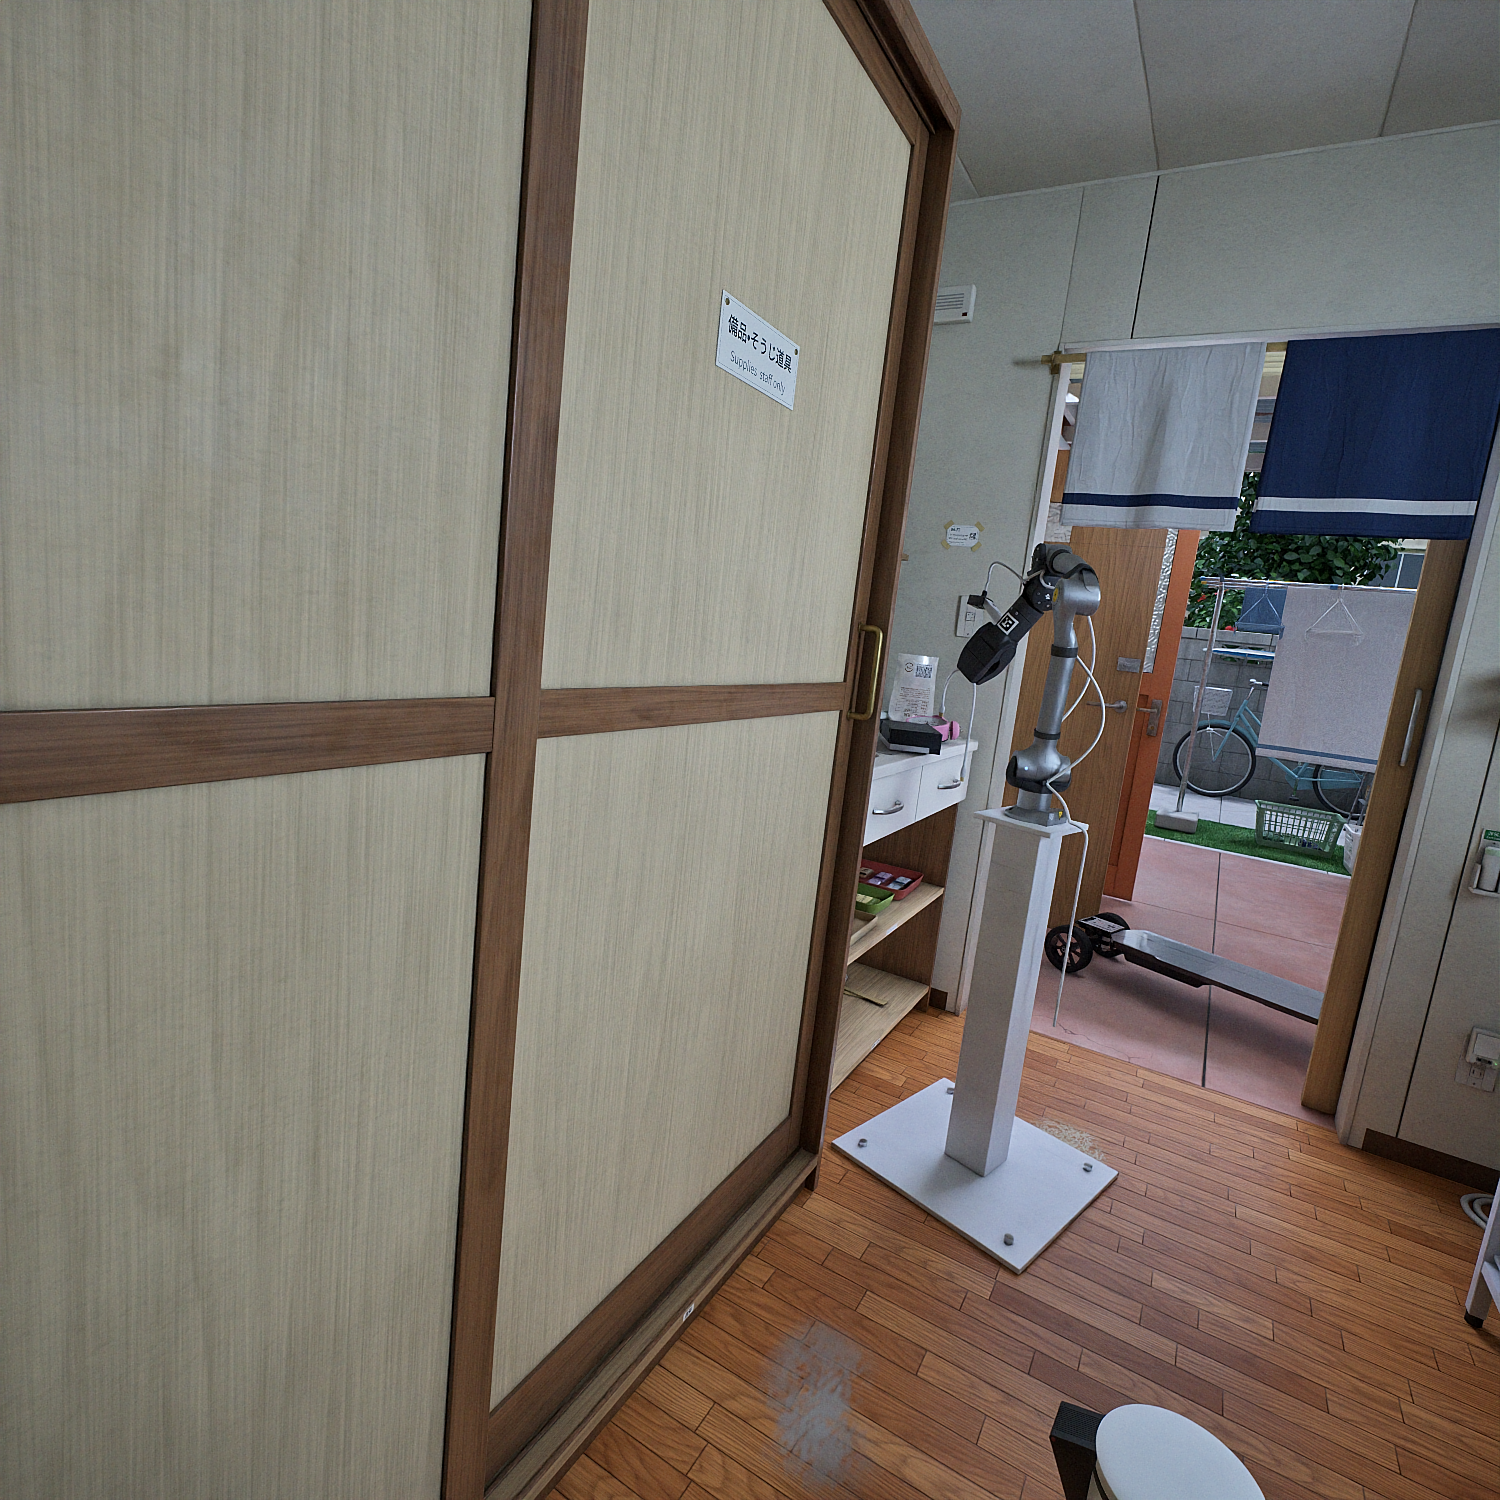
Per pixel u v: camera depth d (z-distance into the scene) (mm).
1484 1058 1878
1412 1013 1964
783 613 1249
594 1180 1071
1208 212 2045
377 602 625
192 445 501
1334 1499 1156
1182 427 2055
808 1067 1643
